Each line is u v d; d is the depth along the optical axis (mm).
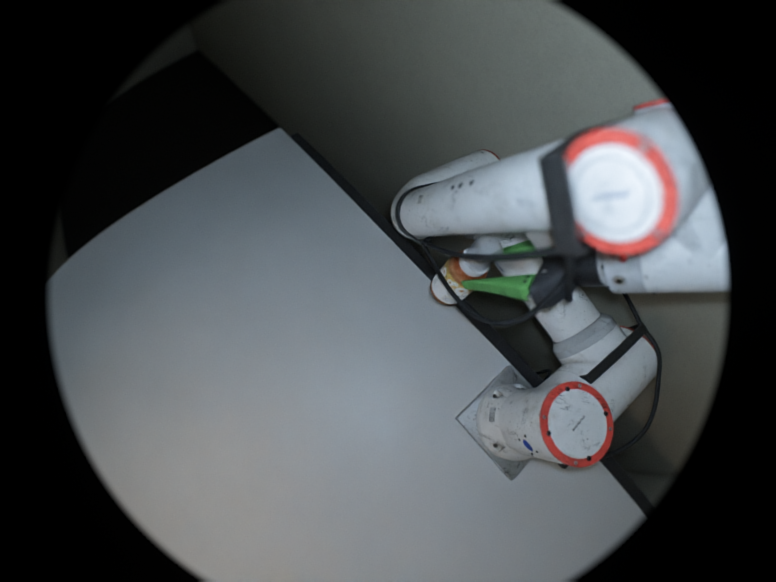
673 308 611
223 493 509
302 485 526
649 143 132
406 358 627
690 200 143
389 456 555
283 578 461
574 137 193
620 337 433
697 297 545
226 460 531
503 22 525
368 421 577
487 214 289
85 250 672
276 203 753
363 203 772
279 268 686
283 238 716
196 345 608
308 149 832
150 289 646
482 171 293
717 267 202
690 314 579
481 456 564
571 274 246
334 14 860
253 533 487
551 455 371
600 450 368
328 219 744
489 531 513
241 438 548
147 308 629
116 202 1631
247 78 1811
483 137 766
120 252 676
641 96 423
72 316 606
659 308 643
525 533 512
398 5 674
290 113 1639
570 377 430
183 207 734
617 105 471
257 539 484
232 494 510
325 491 525
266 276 676
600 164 162
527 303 512
